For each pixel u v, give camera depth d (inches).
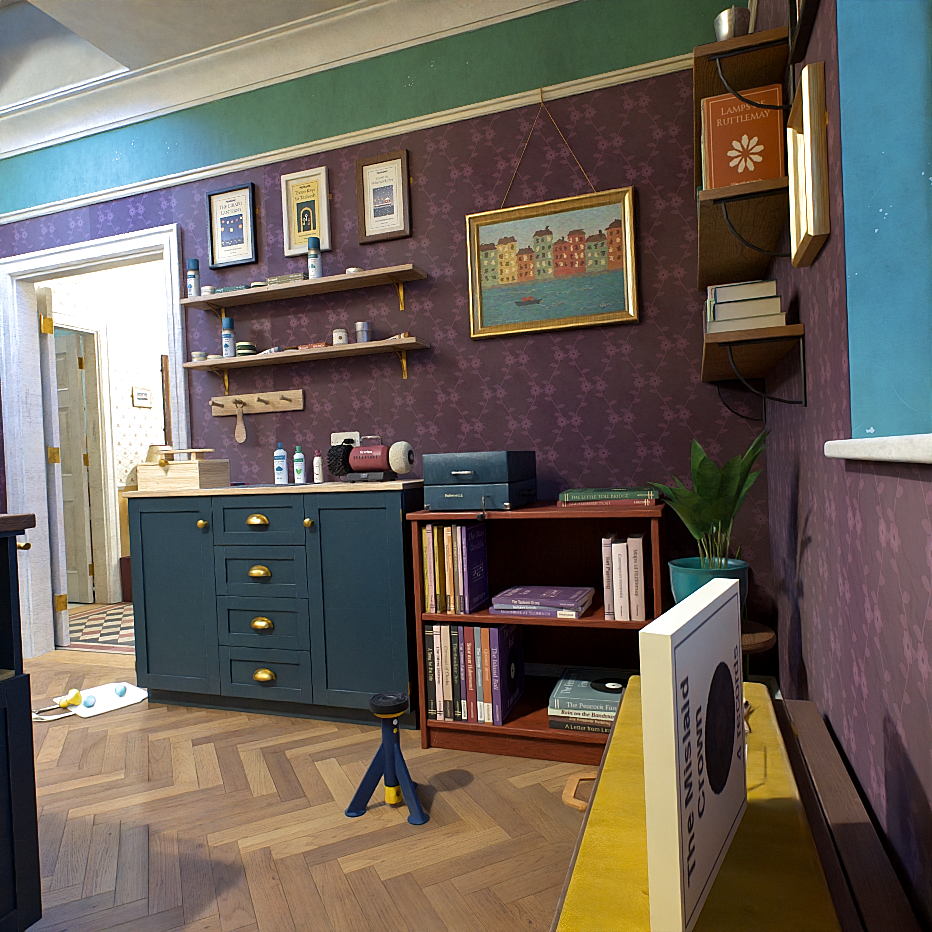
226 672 102.09
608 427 99.14
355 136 111.17
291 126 116.08
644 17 95.90
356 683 94.87
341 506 94.56
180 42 113.23
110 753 90.44
